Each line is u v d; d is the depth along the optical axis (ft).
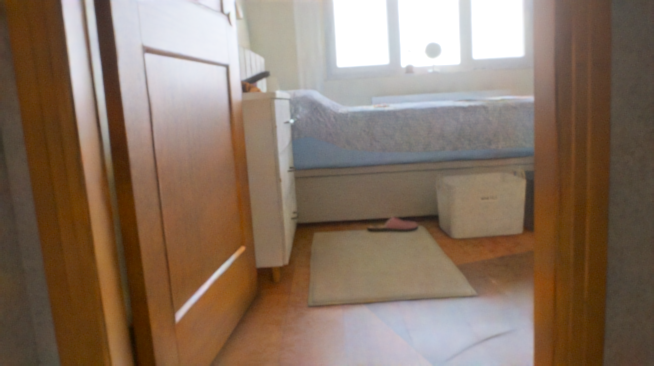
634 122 2.917
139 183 3.475
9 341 2.842
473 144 9.225
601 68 2.809
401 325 5.268
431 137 9.201
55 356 3.120
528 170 9.378
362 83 15.773
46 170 2.878
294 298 6.196
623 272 3.058
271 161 6.465
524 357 4.457
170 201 4.016
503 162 9.381
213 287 4.810
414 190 9.498
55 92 2.829
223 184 5.318
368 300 5.941
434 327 5.170
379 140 9.266
